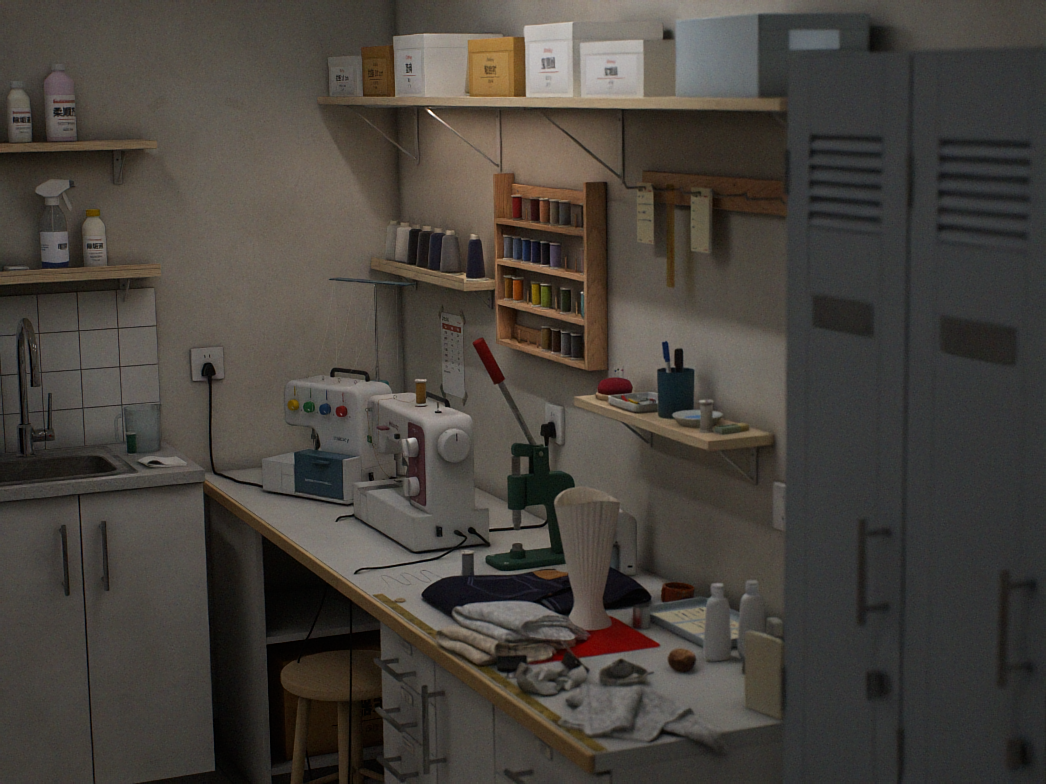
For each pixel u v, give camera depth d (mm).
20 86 4668
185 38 4907
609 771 2938
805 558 2586
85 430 4935
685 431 3534
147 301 4954
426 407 4286
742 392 3593
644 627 3570
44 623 4531
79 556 4543
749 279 3537
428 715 3514
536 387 4462
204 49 4931
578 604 3583
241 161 5011
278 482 4786
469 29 4661
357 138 5131
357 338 5211
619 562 3949
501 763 3293
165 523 4617
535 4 4301
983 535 2223
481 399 4777
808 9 3285
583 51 3587
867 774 2488
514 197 4396
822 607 2556
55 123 4700
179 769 4718
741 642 3382
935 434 2293
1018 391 2144
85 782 4626
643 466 3991
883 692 2425
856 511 2463
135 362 4963
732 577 3683
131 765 4667
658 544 3956
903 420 2352
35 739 4561
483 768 3373
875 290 2385
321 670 4381
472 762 3419
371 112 5137
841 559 2504
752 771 3038
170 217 4955
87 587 4561
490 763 3340
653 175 3815
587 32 3650
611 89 3503
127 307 4935
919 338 2308
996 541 2202
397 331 5255
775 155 3420
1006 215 2151
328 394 4712
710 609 3353
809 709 2607
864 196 2394
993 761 2240
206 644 4702
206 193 4985
